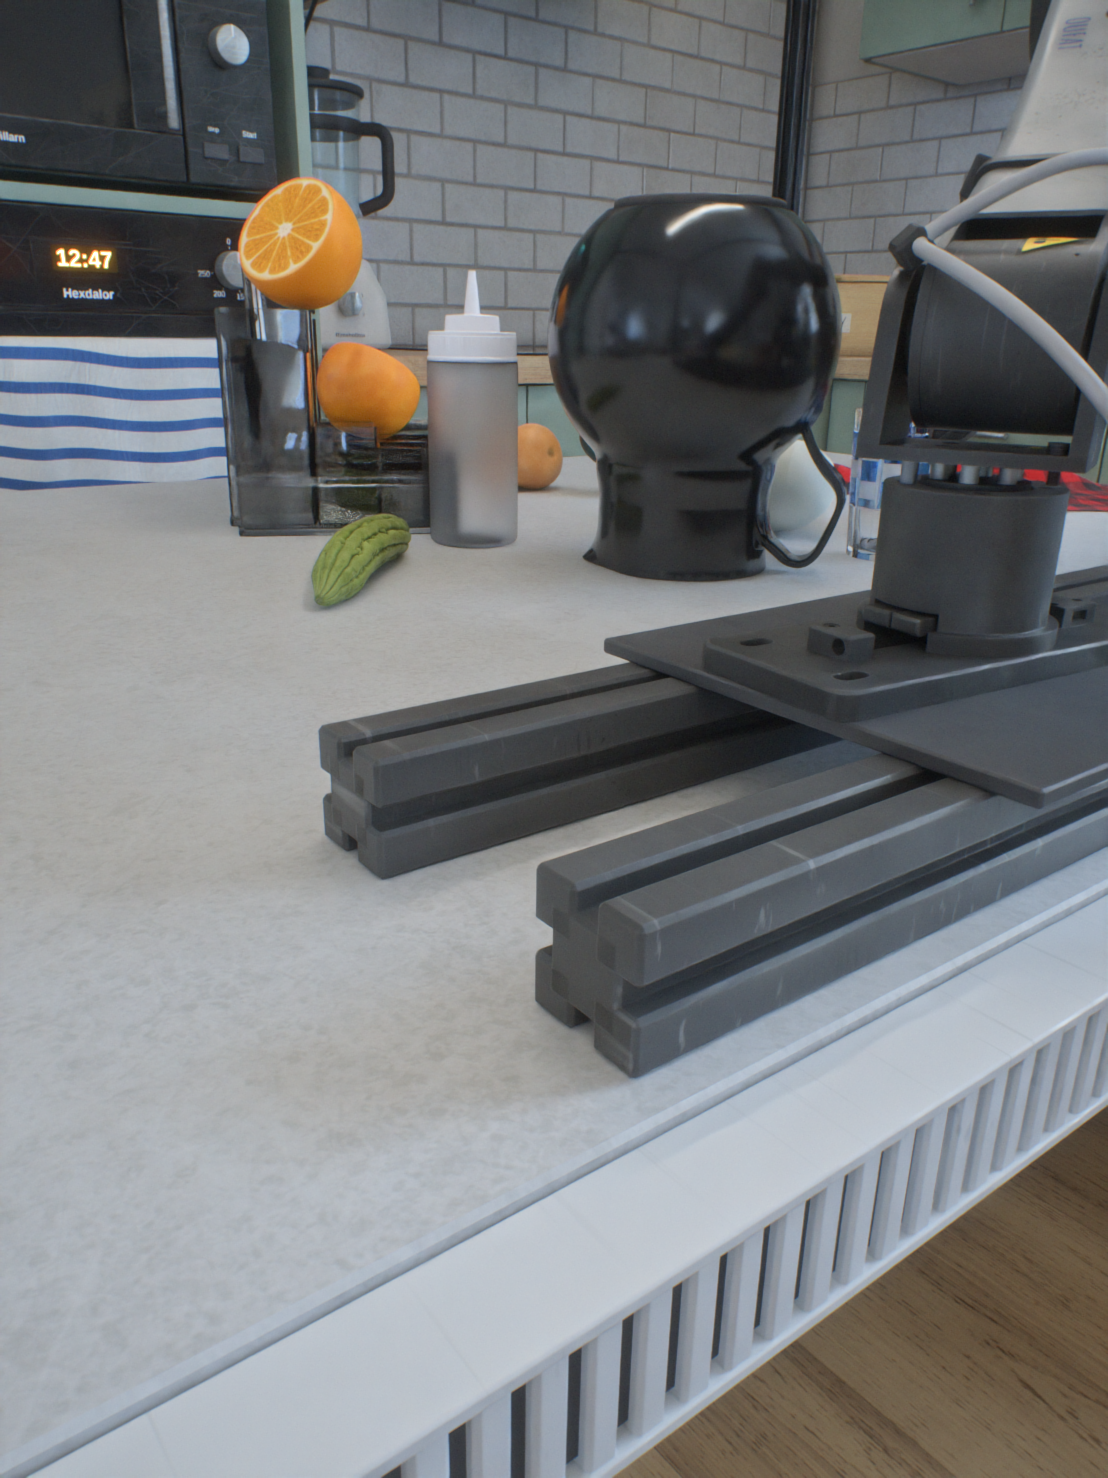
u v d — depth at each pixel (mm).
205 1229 209
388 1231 209
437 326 2194
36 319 1208
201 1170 224
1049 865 348
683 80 2405
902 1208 259
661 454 728
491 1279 203
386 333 1722
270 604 678
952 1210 275
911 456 391
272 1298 194
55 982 286
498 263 2241
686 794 411
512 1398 193
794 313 681
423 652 584
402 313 2138
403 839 341
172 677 534
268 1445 172
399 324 2140
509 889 338
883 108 2527
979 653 386
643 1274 205
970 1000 292
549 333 747
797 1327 242
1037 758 322
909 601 396
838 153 2637
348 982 289
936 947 311
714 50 2435
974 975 303
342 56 1928
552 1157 229
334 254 861
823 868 272
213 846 362
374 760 329
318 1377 183
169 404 1254
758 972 269
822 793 310
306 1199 217
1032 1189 1311
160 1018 272
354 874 346
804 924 287
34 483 1191
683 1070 257
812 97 2665
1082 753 327
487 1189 220
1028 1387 1063
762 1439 1008
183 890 334
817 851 275
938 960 304
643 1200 222
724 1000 263
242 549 842
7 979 287
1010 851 333
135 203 1262
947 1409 1039
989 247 378
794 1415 1031
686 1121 247
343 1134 234
